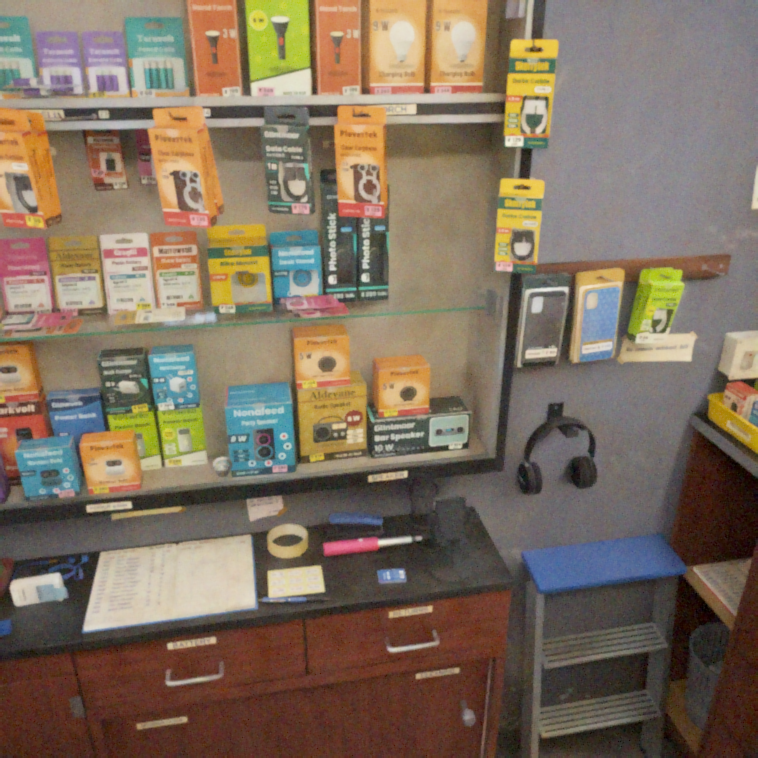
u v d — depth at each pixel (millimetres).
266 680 1381
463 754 1648
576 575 1640
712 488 1710
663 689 1787
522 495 1633
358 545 1453
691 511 1728
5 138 933
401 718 1556
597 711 1787
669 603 1718
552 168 1323
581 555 1693
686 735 1831
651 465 1671
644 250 1432
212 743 1458
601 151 1328
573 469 1595
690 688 1839
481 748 1659
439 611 1393
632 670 1967
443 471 1378
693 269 1451
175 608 1308
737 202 1427
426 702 1551
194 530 1500
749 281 1511
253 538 1509
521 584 1749
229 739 1463
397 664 1431
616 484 1675
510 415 1535
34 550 1446
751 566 1491
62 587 1338
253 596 1336
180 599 1328
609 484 1670
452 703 1568
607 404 1573
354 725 1537
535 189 1136
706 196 1409
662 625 1752
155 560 1428
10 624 1270
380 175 1064
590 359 1458
